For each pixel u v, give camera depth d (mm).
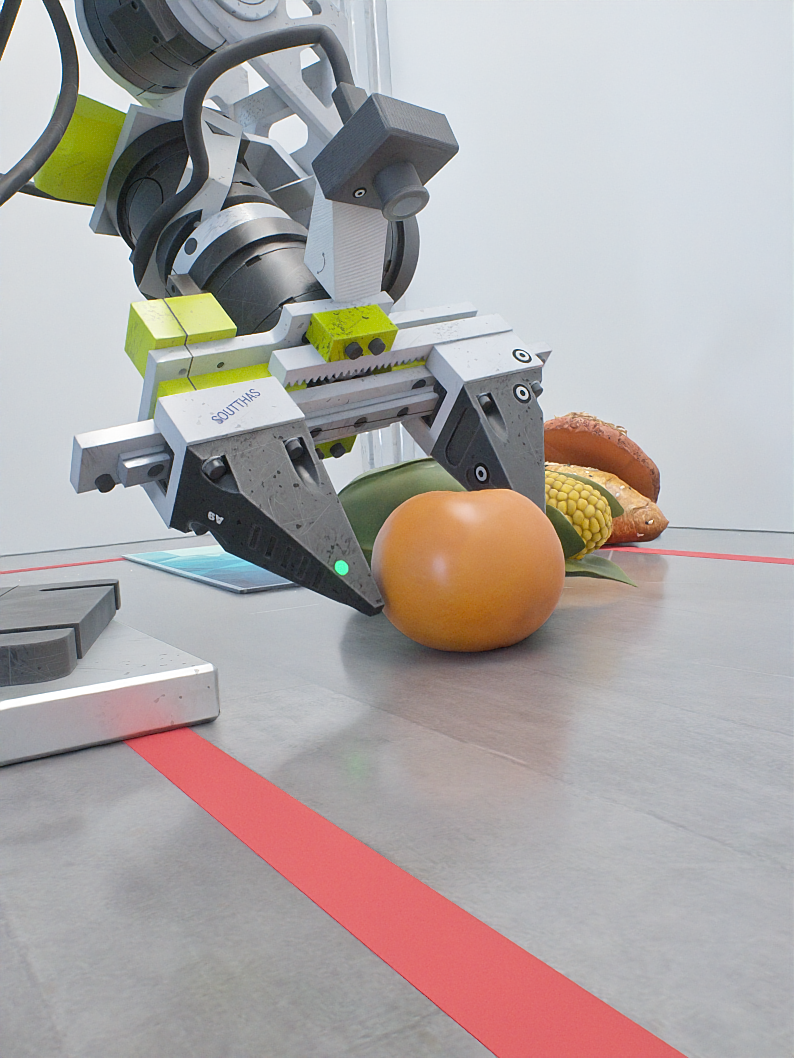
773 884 136
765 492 596
